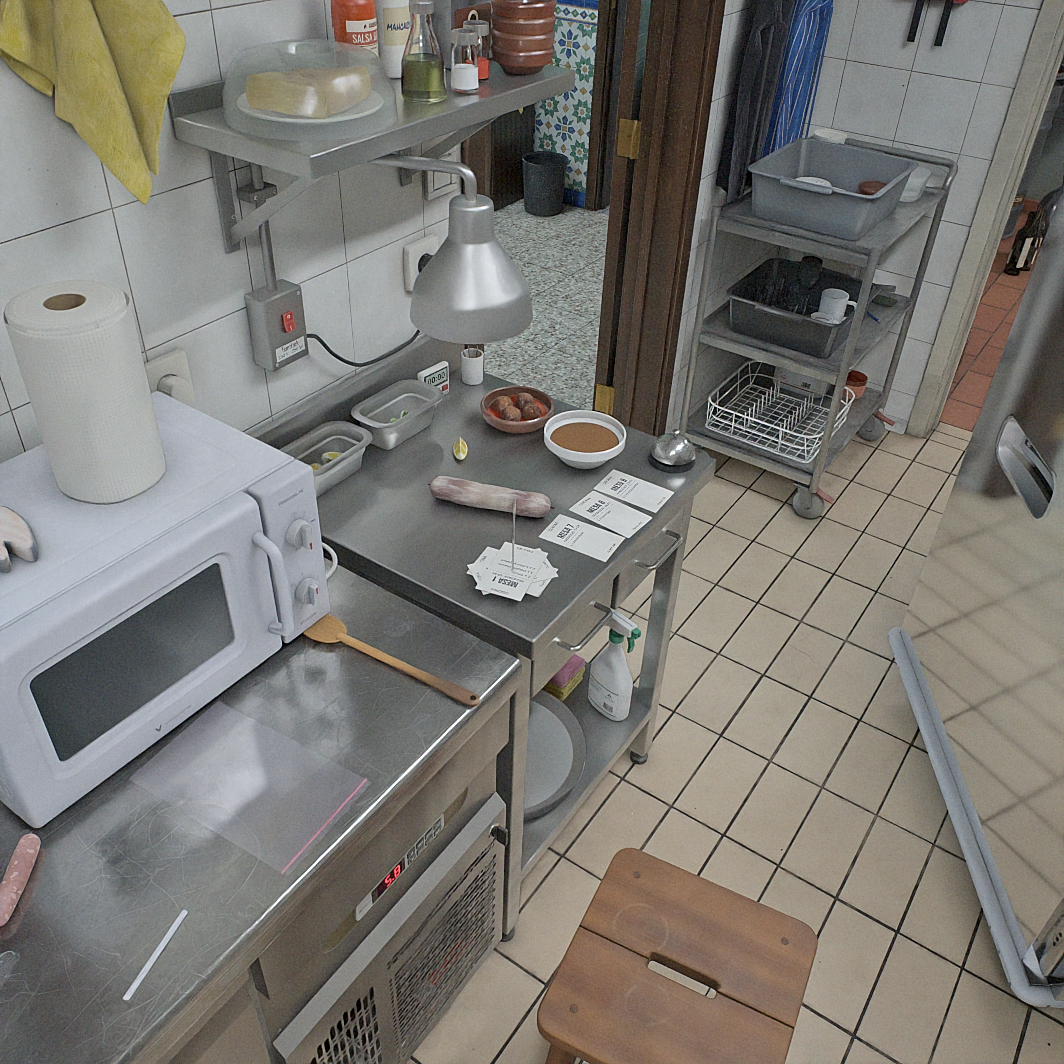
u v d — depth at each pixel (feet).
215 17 4.146
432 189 5.701
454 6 4.796
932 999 6.087
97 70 3.528
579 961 4.492
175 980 3.197
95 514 3.711
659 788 7.291
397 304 5.880
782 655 8.456
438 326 4.419
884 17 9.498
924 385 11.039
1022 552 6.006
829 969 6.219
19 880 3.392
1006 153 9.430
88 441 3.589
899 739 7.758
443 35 4.877
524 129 16.628
